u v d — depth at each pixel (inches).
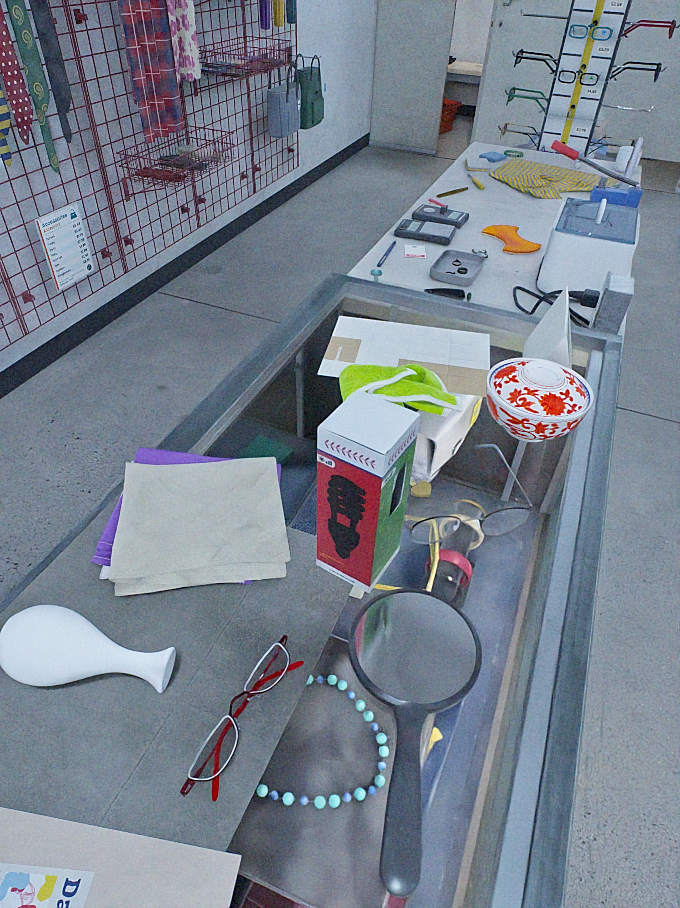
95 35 87.95
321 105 142.15
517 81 160.57
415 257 49.24
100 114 92.98
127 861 15.19
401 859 15.09
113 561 21.28
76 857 15.22
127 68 95.38
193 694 18.54
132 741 17.42
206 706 18.27
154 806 16.17
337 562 21.51
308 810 22.98
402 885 14.71
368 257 49.04
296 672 19.20
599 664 61.02
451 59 224.03
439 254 49.99
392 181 174.37
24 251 87.19
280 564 22.26
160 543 22.11
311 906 20.88
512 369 27.63
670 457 85.78
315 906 20.81
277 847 22.02
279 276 125.17
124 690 18.56
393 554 22.46
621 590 68.02
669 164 197.38
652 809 51.03
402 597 21.05
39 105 75.94
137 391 93.26
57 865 15.07
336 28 157.51
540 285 44.61
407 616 20.47
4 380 90.29
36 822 15.77
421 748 24.87
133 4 82.96
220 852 15.40
